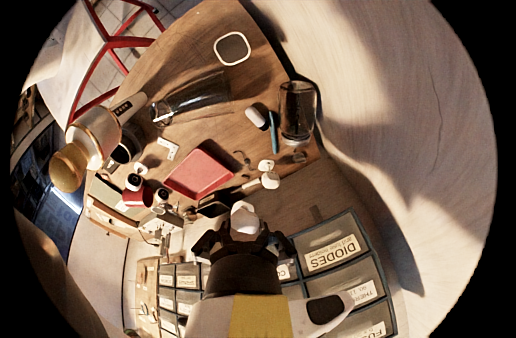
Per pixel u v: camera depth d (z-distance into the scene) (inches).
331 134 12.87
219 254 5.88
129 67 27.08
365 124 6.18
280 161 17.79
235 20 6.80
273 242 7.91
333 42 4.20
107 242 32.51
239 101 11.78
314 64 7.34
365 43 2.70
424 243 2.99
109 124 4.87
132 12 13.74
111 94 18.21
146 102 9.74
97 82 24.64
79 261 16.43
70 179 2.64
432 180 2.47
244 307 2.32
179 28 6.34
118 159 9.88
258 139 14.99
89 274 17.31
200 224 24.39
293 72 11.95
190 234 24.25
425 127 2.23
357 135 7.77
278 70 10.21
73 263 13.40
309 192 17.04
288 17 5.22
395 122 3.75
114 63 23.60
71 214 59.53
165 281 12.11
